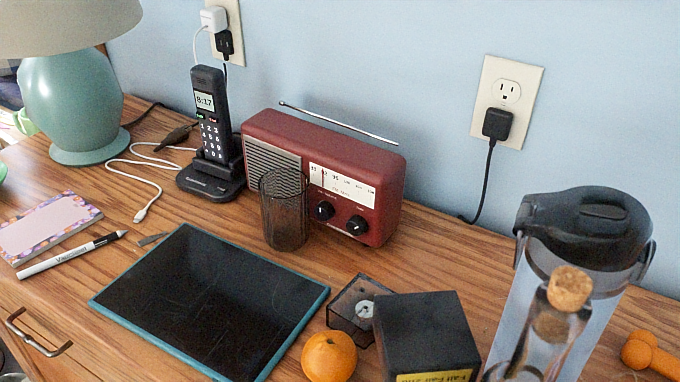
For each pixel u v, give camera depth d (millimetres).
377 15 664
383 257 684
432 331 388
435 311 403
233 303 607
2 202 762
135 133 920
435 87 675
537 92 605
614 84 556
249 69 841
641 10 506
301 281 635
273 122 710
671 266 633
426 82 678
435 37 637
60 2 636
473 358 370
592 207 377
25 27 629
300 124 707
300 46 759
